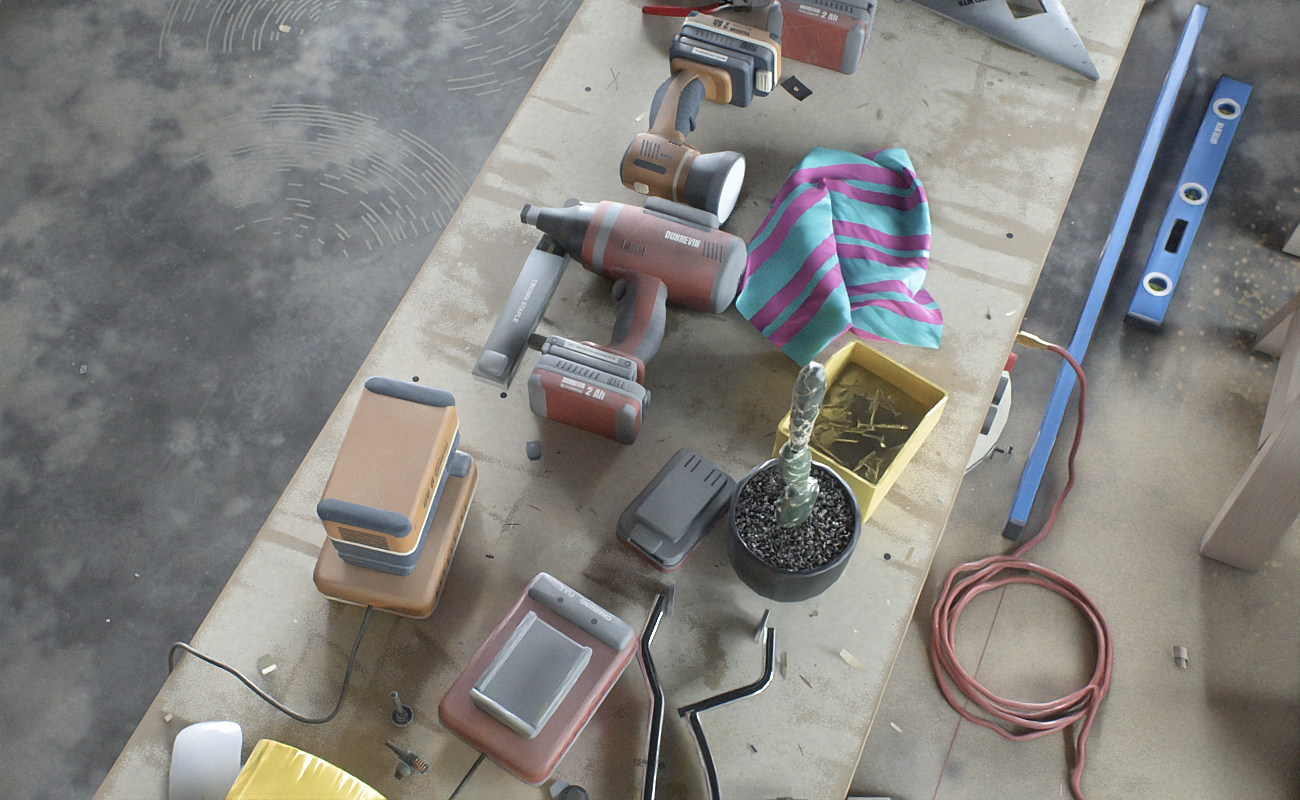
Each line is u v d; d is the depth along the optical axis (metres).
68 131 2.878
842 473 1.417
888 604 1.438
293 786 1.219
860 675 1.404
